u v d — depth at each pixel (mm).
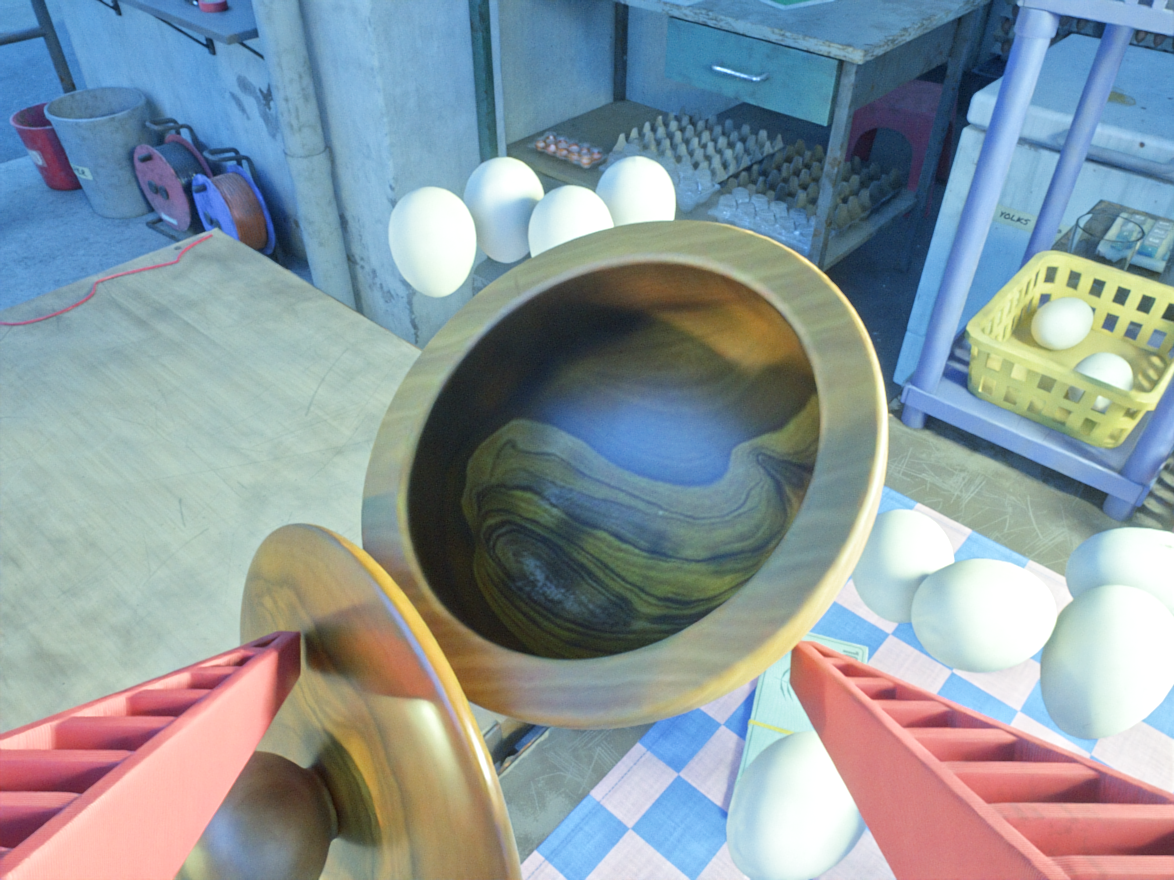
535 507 204
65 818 83
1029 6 548
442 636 154
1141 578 378
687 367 201
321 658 153
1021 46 564
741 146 2128
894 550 393
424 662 134
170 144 2754
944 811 97
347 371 815
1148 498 699
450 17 1794
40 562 639
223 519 673
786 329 167
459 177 2001
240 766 128
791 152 2119
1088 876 79
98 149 2787
